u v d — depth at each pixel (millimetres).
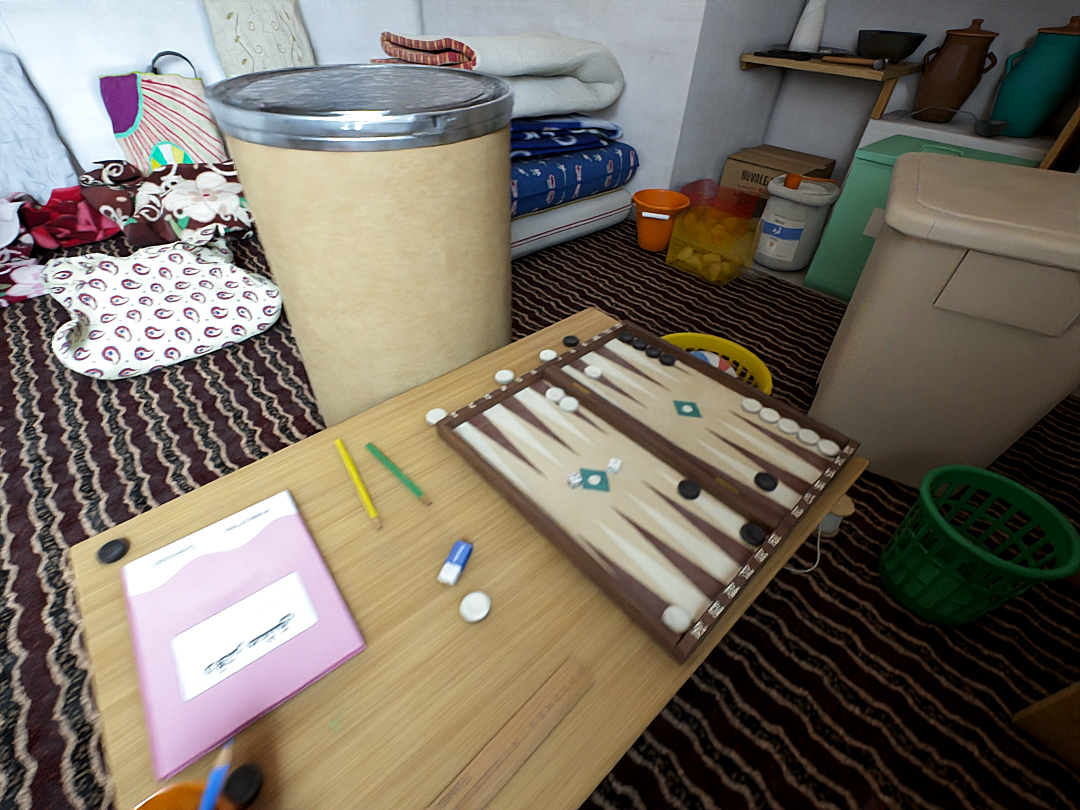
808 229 1640
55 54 1827
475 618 481
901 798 629
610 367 790
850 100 1878
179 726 405
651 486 608
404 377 811
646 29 1700
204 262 1332
